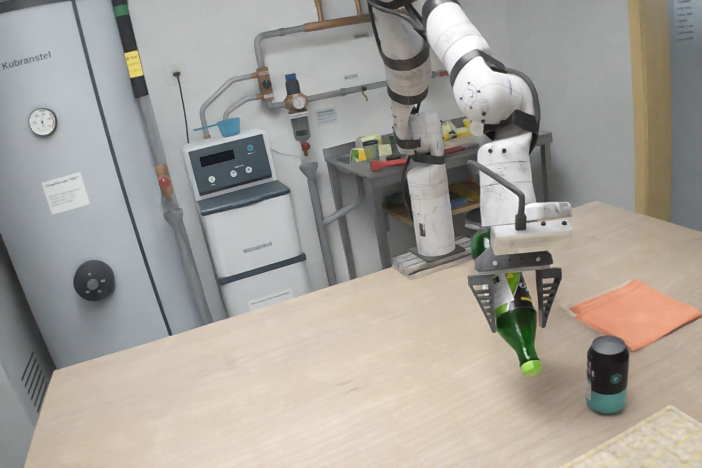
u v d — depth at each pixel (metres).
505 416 0.739
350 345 1.007
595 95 2.180
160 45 2.058
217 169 1.962
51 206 1.473
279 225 1.899
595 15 2.032
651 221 1.294
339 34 2.308
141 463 0.767
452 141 2.315
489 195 0.676
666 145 2.030
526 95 0.678
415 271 1.238
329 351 0.999
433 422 0.758
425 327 1.020
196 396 0.924
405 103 1.046
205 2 2.072
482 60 0.670
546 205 0.624
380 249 2.067
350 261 2.581
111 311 1.617
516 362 0.857
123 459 0.781
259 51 2.115
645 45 1.854
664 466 0.580
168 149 2.184
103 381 1.022
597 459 0.618
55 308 1.591
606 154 2.224
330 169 2.419
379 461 0.701
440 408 0.785
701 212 2.510
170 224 1.650
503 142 0.667
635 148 2.039
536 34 2.410
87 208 1.513
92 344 1.631
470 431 0.724
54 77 1.385
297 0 2.202
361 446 0.736
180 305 1.791
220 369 1.001
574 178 2.471
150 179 1.673
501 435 0.704
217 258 1.860
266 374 0.959
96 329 1.617
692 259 1.060
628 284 1.004
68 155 1.453
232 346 1.080
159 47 2.058
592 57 2.126
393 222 2.659
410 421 0.769
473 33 0.709
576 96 2.293
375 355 0.958
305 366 0.963
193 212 2.295
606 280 1.054
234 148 1.969
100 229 1.547
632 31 1.869
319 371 0.940
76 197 1.491
